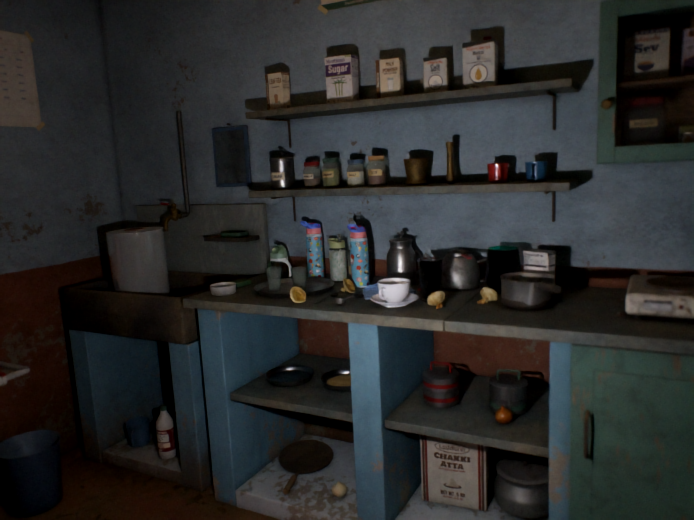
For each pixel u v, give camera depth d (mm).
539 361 2199
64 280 2807
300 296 2060
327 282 2327
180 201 2894
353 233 2216
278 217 2639
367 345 1920
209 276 2808
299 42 2444
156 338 2402
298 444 2596
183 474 2477
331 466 2454
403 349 2096
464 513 2084
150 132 2910
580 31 1952
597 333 1534
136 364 2894
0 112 2507
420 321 1762
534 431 1825
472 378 2288
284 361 2595
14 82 2557
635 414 1542
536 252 1947
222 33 2615
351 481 2330
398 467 2091
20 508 2313
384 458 1977
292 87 2495
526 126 2081
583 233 2052
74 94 2823
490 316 1747
